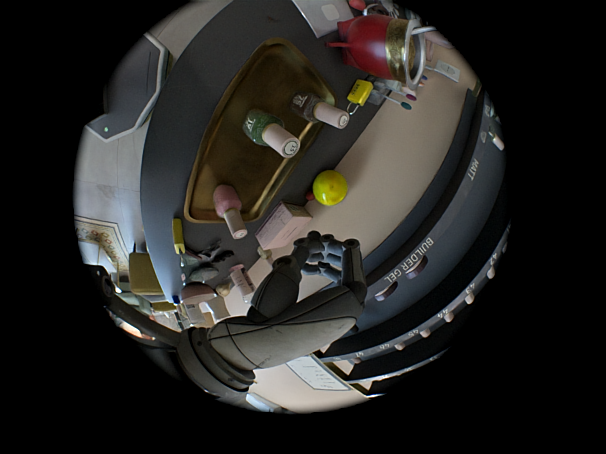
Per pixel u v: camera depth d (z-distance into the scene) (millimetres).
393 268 145
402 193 224
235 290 549
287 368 287
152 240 144
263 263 441
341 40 97
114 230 508
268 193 232
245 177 189
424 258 135
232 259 344
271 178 221
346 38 77
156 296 656
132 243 737
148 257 775
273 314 60
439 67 106
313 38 90
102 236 375
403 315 141
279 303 66
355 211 285
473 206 101
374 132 270
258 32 66
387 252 215
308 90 145
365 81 155
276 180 222
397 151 235
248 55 84
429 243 117
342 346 174
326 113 115
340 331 54
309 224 353
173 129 93
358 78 165
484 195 79
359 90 166
